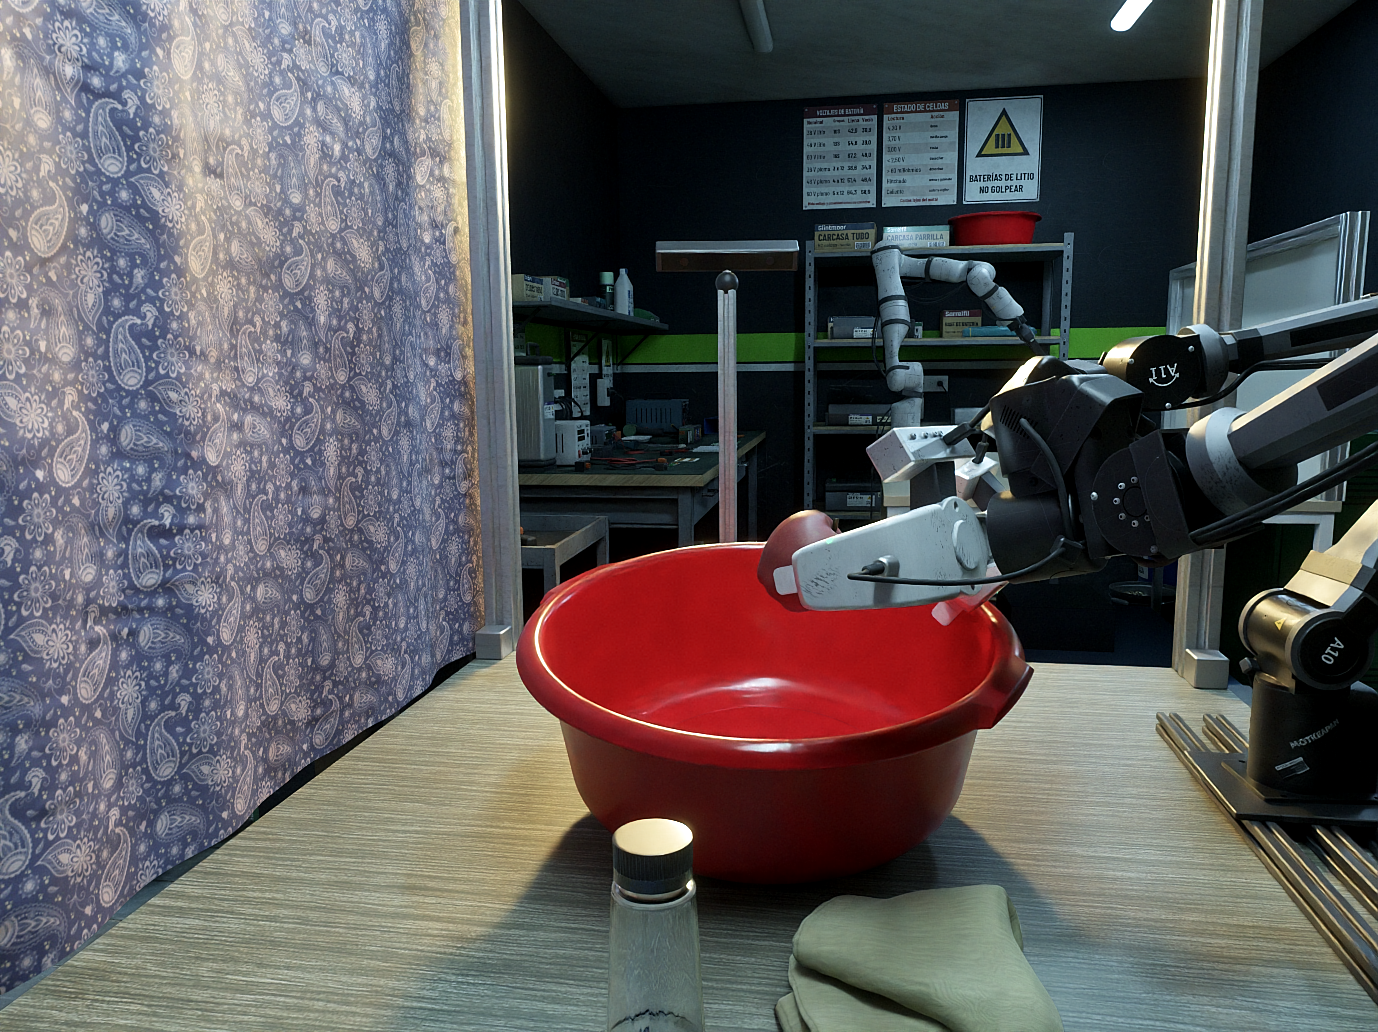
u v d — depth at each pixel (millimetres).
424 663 1157
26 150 603
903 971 544
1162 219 4470
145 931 661
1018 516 569
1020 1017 515
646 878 362
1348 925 617
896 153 4604
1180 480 474
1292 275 2707
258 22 846
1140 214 4481
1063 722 1032
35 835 610
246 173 830
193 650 756
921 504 622
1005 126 4514
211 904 694
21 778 600
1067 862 741
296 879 727
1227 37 1071
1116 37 3821
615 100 4636
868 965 552
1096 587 4749
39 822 613
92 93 659
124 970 618
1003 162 4537
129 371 695
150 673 721
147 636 718
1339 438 434
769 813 655
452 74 1219
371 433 1025
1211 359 740
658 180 4794
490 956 629
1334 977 598
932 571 562
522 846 774
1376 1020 559
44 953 618
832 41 3833
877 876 723
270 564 872
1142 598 3977
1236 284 1104
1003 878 718
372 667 1041
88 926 653
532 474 2918
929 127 4565
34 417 607
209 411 771
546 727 1033
